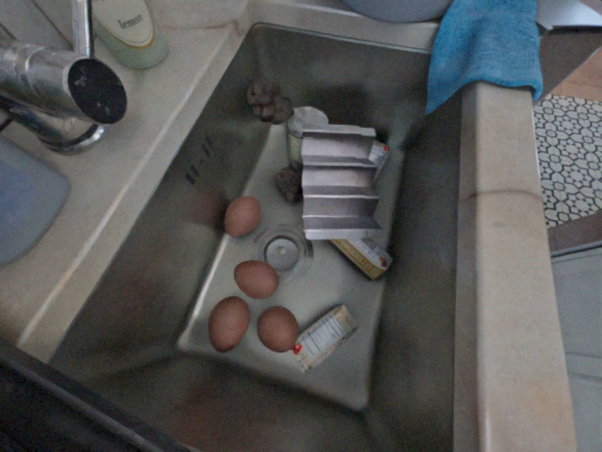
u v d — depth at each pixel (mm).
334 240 386
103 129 218
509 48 256
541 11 745
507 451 134
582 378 742
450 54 295
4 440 132
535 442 135
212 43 273
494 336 155
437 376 193
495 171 204
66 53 144
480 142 217
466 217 204
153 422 174
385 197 450
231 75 318
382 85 372
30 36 228
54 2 238
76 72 145
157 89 244
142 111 233
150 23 234
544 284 168
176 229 286
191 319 365
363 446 231
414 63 331
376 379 314
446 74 286
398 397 246
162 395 213
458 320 180
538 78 233
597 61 1675
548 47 736
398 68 343
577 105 1518
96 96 158
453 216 233
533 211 190
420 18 279
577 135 1426
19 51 144
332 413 286
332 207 383
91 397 133
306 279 394
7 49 144
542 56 761
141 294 255
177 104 236
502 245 179
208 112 290
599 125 1454
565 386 145
